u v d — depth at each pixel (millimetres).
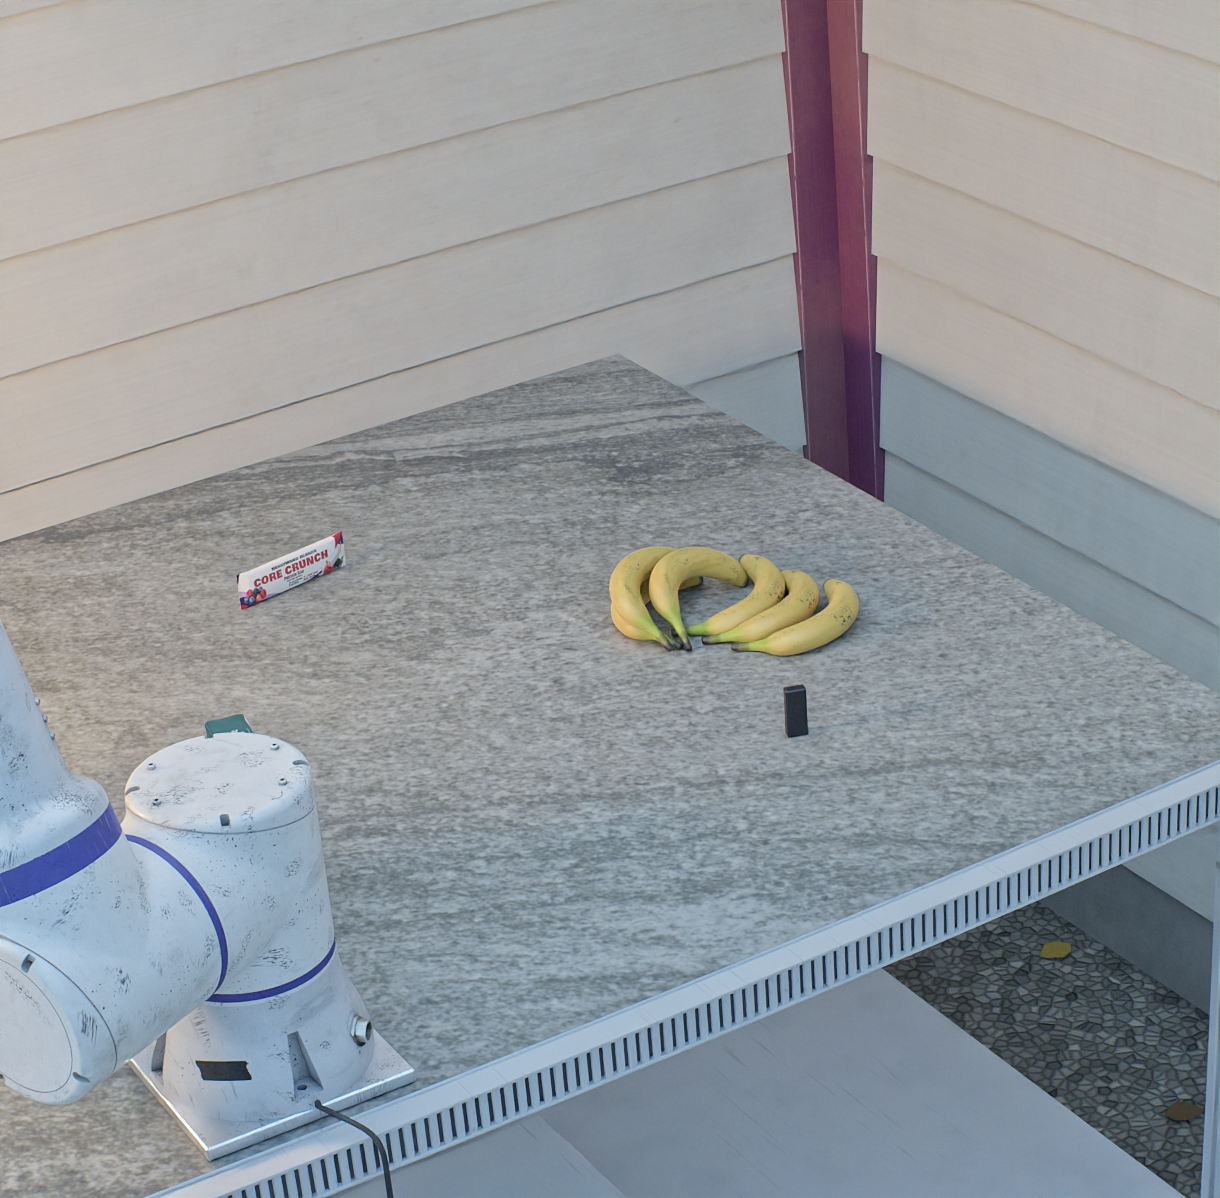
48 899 2304
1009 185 3943
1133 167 3719
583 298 4126
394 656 3310
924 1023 3761
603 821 2969
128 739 3184
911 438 4329
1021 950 4300
